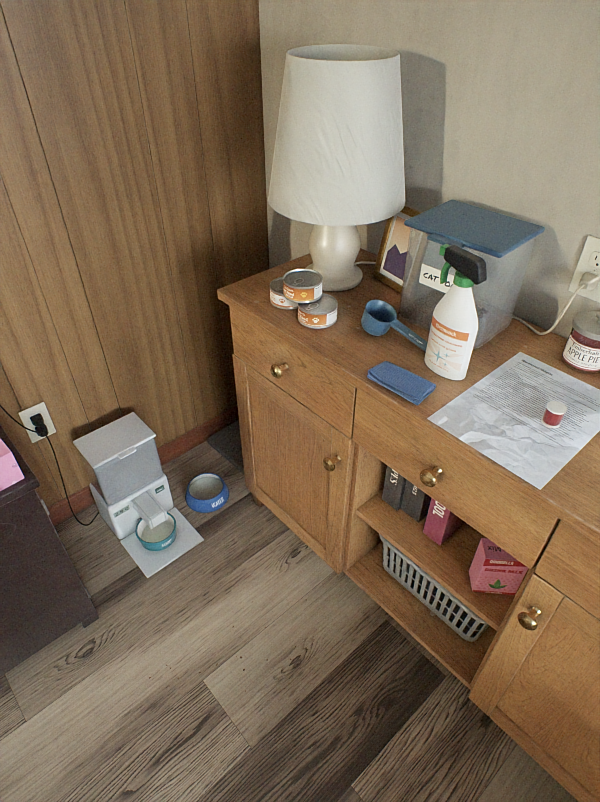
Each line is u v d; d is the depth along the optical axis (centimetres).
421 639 131.7
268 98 144.6
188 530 168.3
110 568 158.9
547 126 95.2
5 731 125.9
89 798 116.0
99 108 119.9
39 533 115.4
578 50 86.7
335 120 95.7
